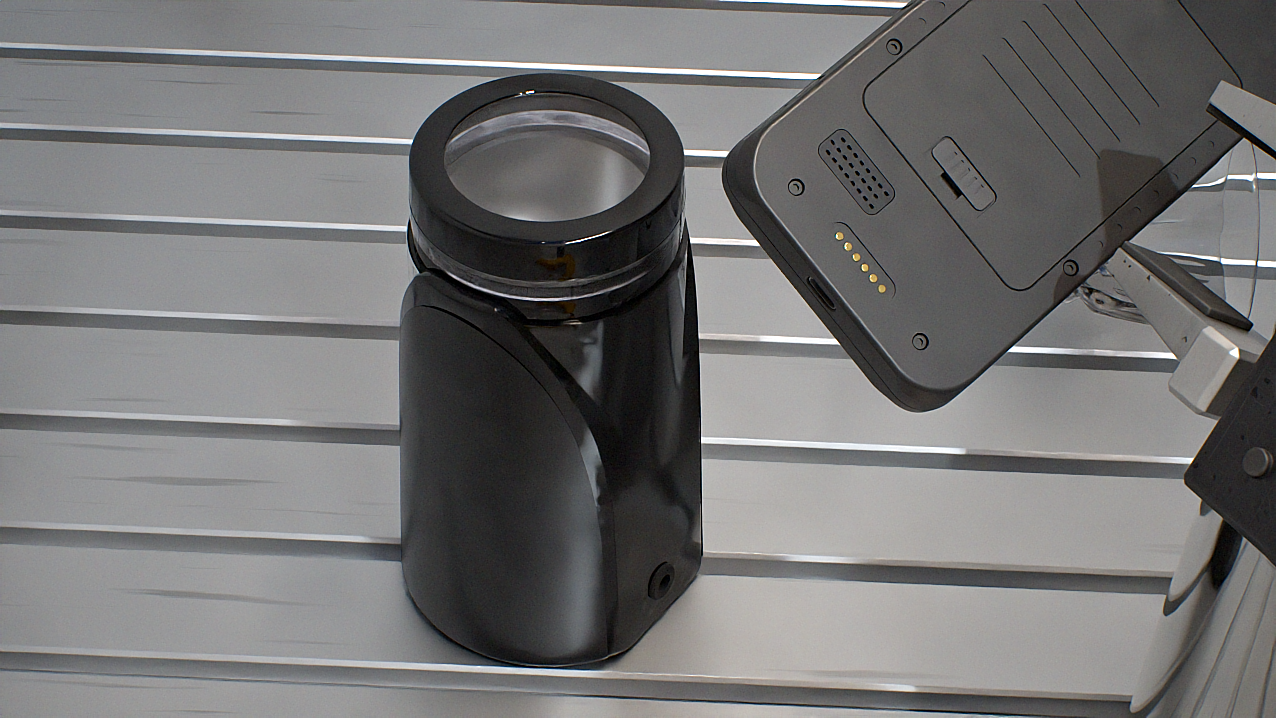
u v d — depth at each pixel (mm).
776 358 921
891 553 850
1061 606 834
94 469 873
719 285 950
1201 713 658
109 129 1016
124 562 841
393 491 868
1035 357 929
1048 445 890
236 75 1043
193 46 1058
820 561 849
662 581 818
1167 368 930
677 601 833
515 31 1069
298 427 893
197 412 895
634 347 732
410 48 1059
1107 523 862
